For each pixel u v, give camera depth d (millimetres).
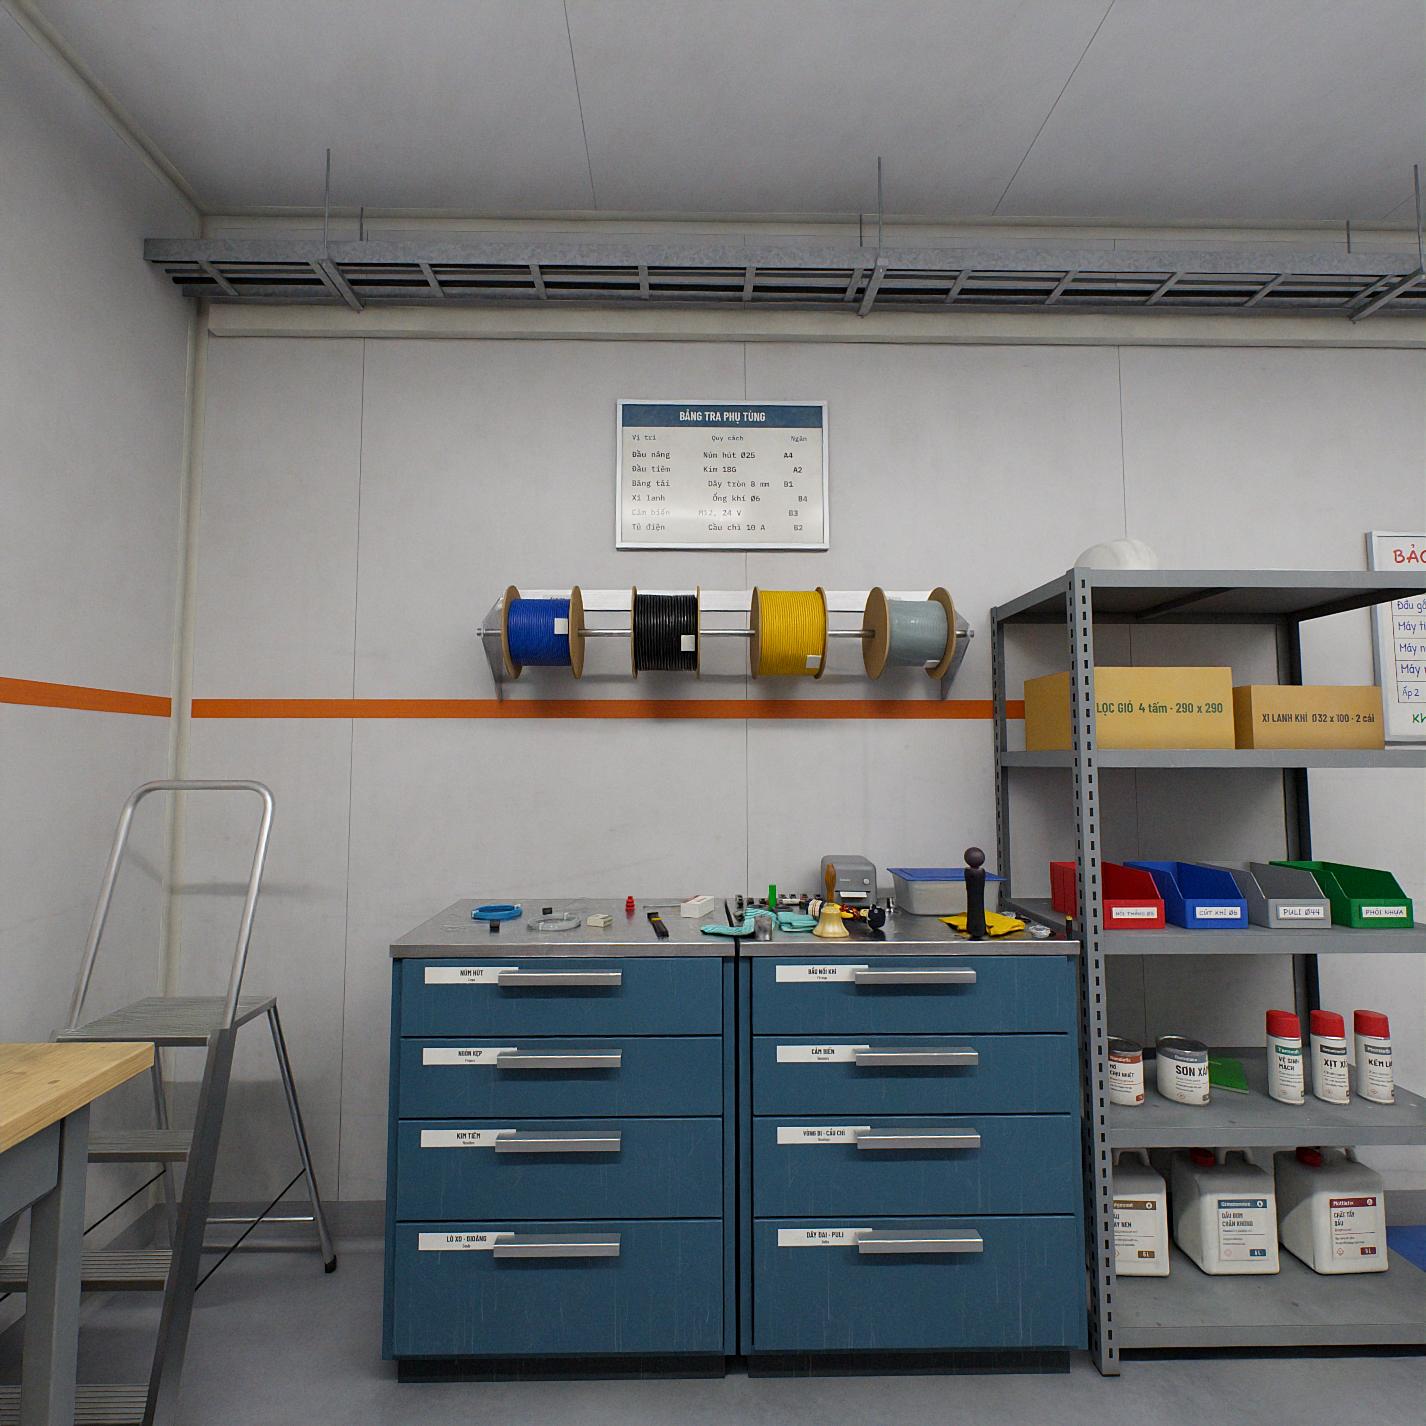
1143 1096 1694
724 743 2067
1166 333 2129
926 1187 1514
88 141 1731
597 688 2071
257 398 2110
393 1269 1502
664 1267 1494
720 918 1772
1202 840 2073
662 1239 1498
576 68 1687
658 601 1830
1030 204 2100
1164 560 2125
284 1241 1954
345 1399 1488
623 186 2034
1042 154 1927
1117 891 1848
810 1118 1519
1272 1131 1583
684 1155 1510
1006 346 2159
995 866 2058
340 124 1836
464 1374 1529
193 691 2051
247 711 2049
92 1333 1659
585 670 2074
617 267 1962
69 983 1680
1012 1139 1523
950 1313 1498
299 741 2047
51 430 1630
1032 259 1950
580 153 1923
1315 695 1747
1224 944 1608
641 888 2037
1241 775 2087
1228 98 1764
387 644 2069
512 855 2037
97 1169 1761
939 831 2062
